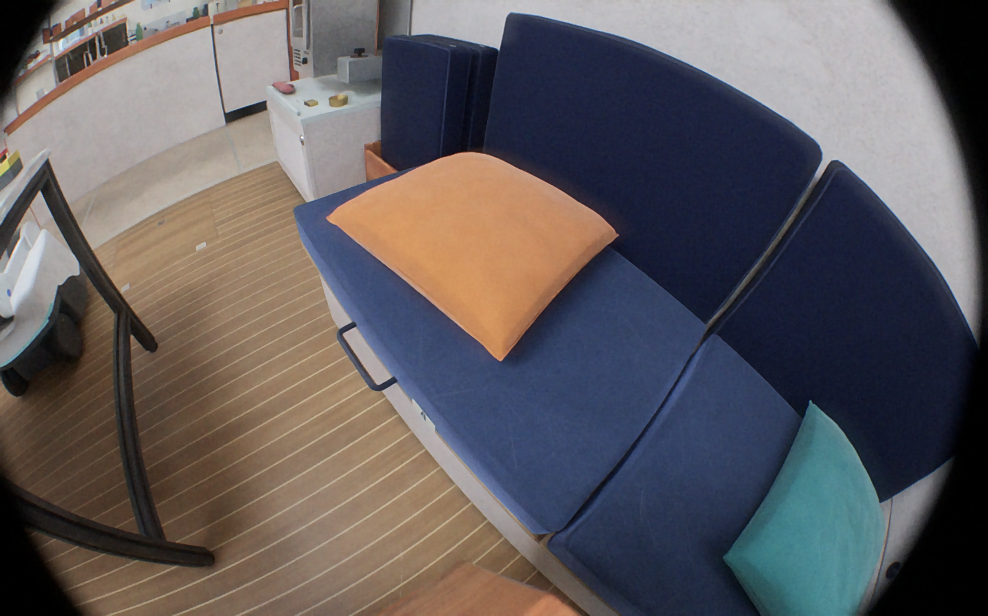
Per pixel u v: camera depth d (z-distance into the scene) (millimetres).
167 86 1453
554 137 672
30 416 404
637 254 647
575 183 691
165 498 517
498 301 392
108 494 439
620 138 561
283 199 1386
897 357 240
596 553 278
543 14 624
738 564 210
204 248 1120
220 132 1927
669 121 471
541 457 354
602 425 387
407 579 553
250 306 975
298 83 1253
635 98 496
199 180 1461
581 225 501
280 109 1106
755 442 373
